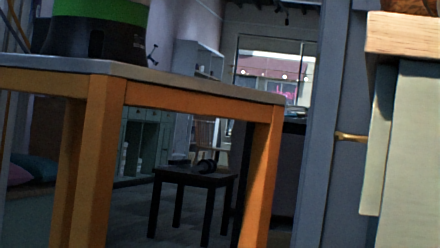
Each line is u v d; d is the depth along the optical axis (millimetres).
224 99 1005
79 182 855
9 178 2843
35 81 920
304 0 11797
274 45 14291
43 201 3122
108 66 844
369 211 655
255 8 14364
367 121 2106
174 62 11393
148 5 1097
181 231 5570
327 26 2137
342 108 2126
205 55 12295
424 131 625
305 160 2146
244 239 1101
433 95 624
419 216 622
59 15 1071
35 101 3564
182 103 942
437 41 616
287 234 5355
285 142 6733
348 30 2133
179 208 5710
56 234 1345
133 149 8394
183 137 11299
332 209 2118
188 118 11310
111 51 1045
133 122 8410
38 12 3794
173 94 928
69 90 881
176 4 11288
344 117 2123
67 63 886
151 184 9007
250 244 1094
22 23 2450
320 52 2151
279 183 6727
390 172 630
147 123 9004
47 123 3561
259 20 14333
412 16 623
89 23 1047
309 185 2127
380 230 629
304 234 2123
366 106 2109
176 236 5303
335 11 2134
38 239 3115
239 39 14465
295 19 14162
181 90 939
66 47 1047
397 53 624
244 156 4944
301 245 2123
